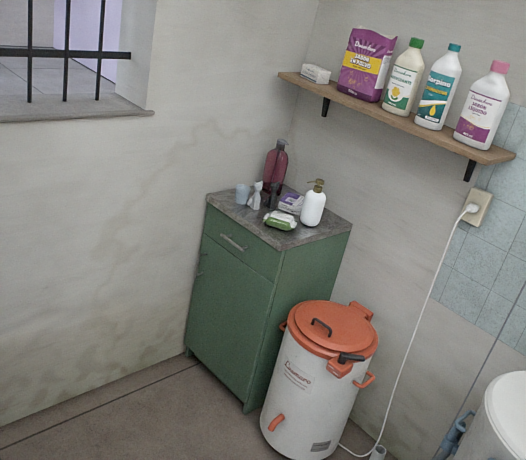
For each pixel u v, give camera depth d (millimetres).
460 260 1976
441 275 2042
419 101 1977
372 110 1901
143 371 2513
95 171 1869
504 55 1741
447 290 2036
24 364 2047
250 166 2387
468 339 2013
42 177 1747
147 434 2211
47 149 1715
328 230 2172
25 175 1705
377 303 2279
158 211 2147
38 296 1948
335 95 1994
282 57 2215
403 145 2056
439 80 1755
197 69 1960
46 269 1918
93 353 2265
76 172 1822
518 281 1841
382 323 2279
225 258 2263
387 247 2192
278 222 2078
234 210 2163
